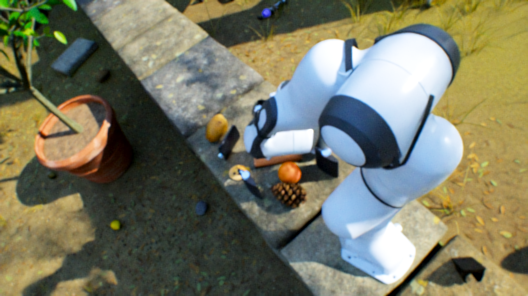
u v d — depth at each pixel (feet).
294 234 3.458
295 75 1.628
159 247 6.091
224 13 9.003
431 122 1.319
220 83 4.739
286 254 3.209
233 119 4.309
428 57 1.203
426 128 1.309
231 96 4.548
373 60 1.260
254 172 3.800
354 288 2.907
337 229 2.083
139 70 5.339
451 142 1.307
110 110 6.365
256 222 3.458
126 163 7.119
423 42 1.234
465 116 5.950
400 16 8.046
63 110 6.819
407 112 1.163
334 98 1.249
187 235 6.089
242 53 8.613
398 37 1.306
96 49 10.337
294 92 1.662
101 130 6.038
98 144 5.979
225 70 4.872
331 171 3.460
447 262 2.848
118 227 6.389
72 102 6.819
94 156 6.040
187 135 4.408
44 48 11.086
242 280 5.439
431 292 2.748
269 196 3.592
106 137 6.112
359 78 1.231
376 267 2.899
